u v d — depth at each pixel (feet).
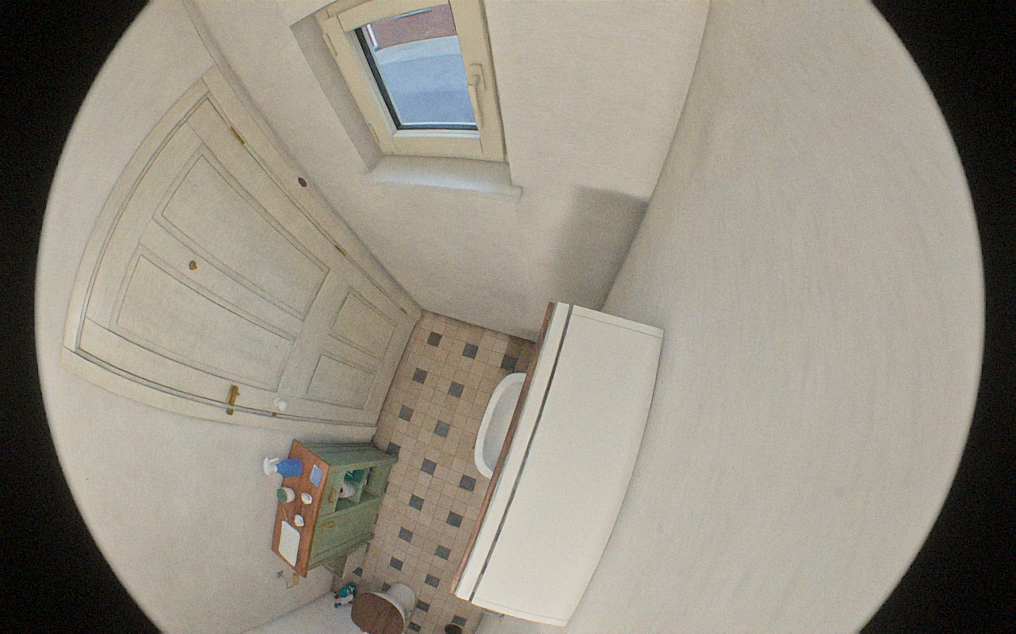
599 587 0.658
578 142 1.782
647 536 0.581
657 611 0.333
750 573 0.199
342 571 4.350
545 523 0.868
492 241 3.393
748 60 0.440
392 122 2.371
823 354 0.251
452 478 5.843
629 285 2.214
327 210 3.674
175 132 1.100
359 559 4.855
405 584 4.764
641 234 2.135
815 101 0.225
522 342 6.900
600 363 1.074
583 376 1.063
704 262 0.817
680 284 1.022
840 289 0.231
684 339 0.859
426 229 3.594
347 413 5.251
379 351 6.052
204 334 2.122
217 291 2.232
